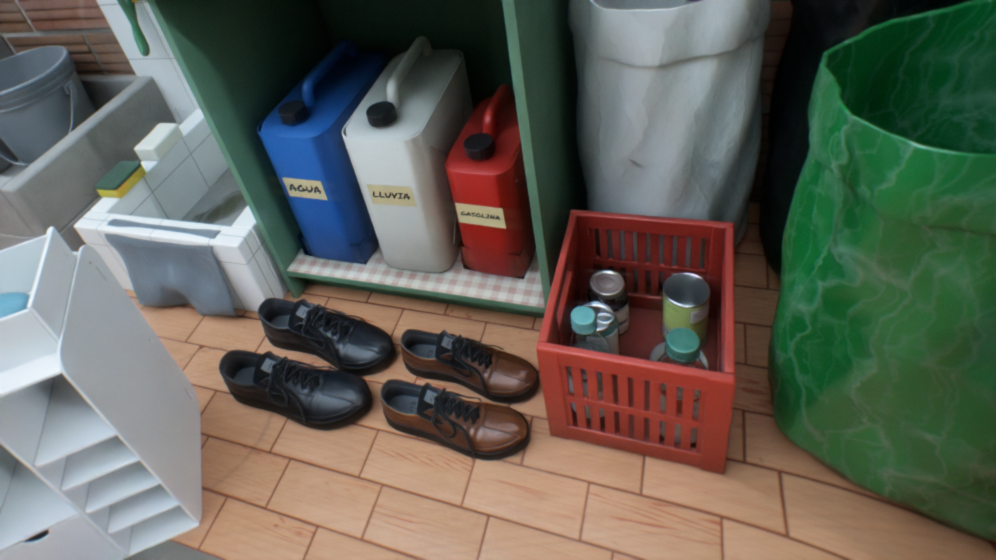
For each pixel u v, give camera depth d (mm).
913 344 637
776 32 1064
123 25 1594
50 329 771
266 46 1194
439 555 890
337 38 1386
